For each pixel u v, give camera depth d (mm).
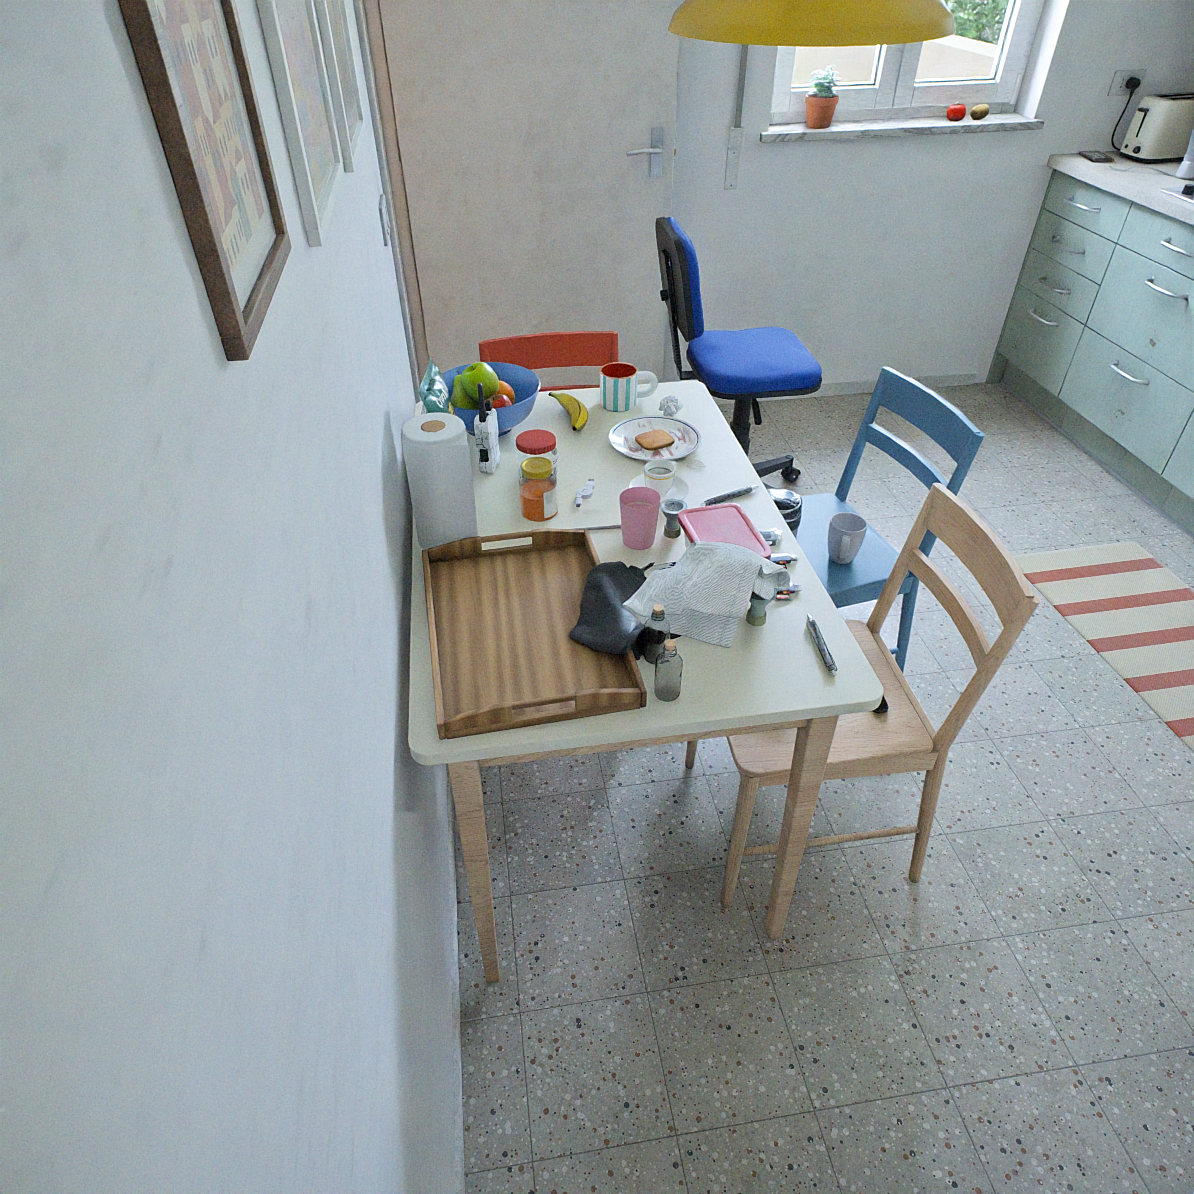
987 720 2201
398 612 1369
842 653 1307
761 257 3249
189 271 501
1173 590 2608
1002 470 3175
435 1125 1195
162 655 401
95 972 312
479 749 1163
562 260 3013
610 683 1247
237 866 475
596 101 2722
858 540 1926
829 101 2933
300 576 702
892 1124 1476
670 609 1332
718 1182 1410
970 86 3090
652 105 2760
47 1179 271
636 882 1839
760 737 1568
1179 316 2714
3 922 261
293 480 713
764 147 3004
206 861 430
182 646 427
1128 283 2905
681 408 1908
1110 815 1971
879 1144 1452
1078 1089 1520
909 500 3019
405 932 1089
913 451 1987
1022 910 1786
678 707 1220
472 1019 1615
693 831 1939
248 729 520
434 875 1509
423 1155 1057
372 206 1653
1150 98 2993
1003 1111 1492
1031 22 2992
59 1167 278
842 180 3117
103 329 375
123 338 395
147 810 368
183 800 408
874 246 3292
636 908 1791
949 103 3114
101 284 378
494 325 3113
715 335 2702
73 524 329
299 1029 566
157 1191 344
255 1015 481
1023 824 1952
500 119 2702
